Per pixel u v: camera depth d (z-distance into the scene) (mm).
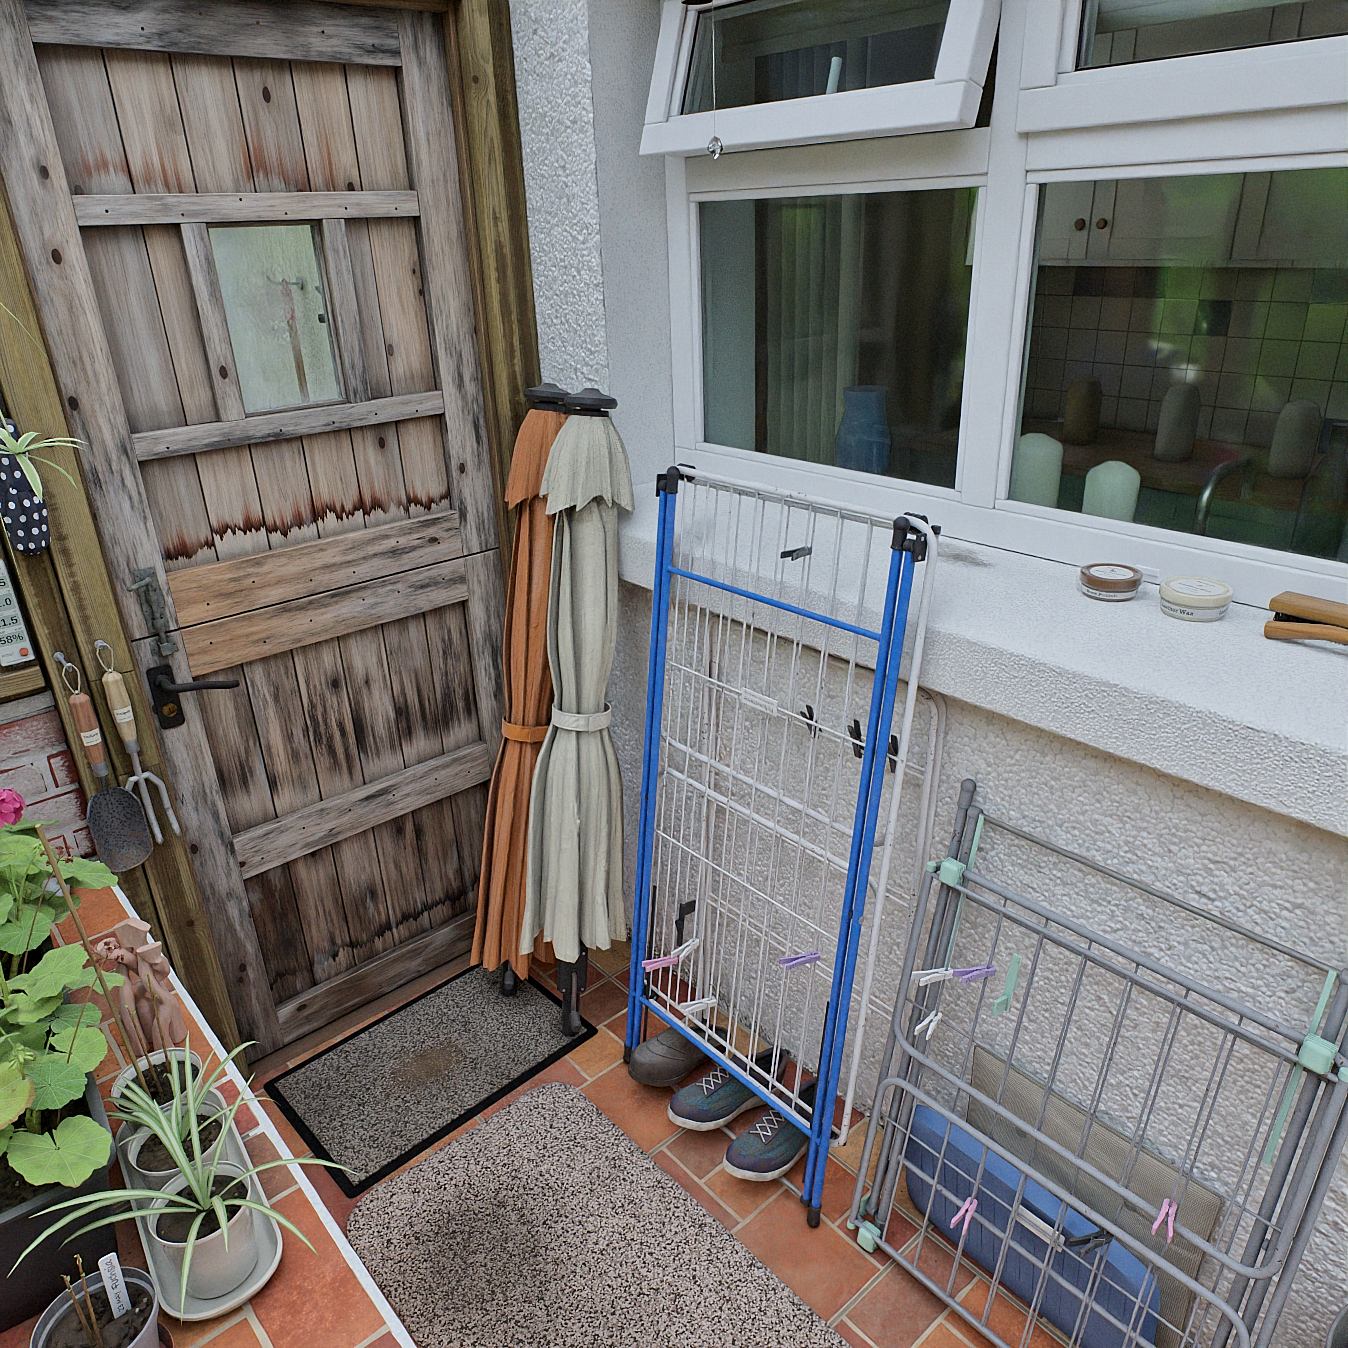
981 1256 1710
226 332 1734
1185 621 1296
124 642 1711
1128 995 1378
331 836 2150
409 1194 1879
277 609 1930
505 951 2269
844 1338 1619
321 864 2183
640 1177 1896
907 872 1732
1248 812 1254
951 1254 1744
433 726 2269
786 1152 1846
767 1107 2043
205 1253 1022
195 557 1828
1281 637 1218
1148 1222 1498
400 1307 1683
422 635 2183
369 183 1838
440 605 2161
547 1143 1973
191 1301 1059
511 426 2079
